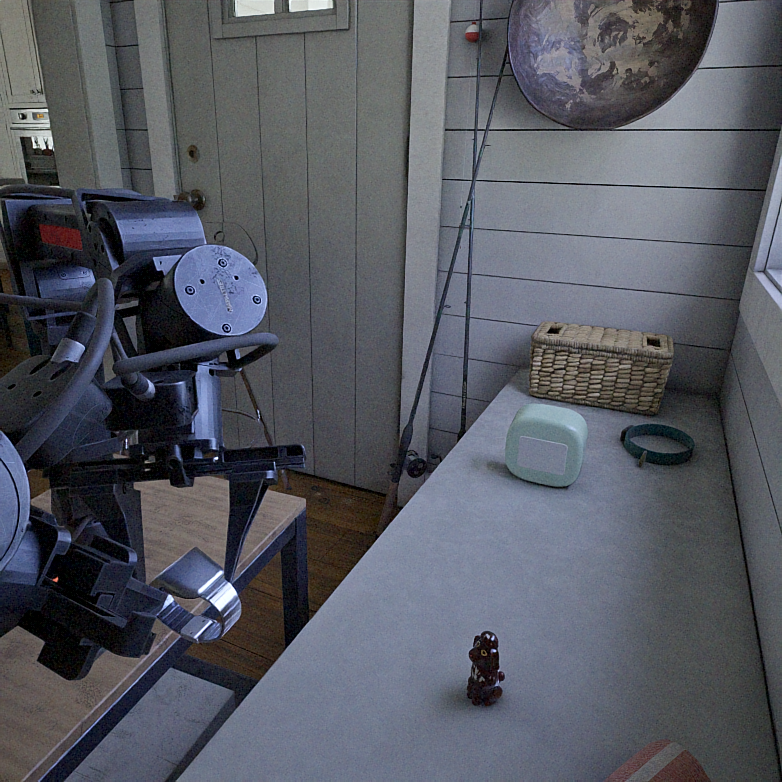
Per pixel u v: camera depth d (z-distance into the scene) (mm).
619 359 1314
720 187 1321
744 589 783
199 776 527
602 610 739
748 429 1010
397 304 1750
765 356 876
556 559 834
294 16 1607
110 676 603
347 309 1827
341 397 1940
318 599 1523
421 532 887
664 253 1409
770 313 899
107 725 589
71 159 1908
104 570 268
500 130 1491
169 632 661
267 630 1418
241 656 1341
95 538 293
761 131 1260
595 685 631
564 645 683
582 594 766
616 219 1430
